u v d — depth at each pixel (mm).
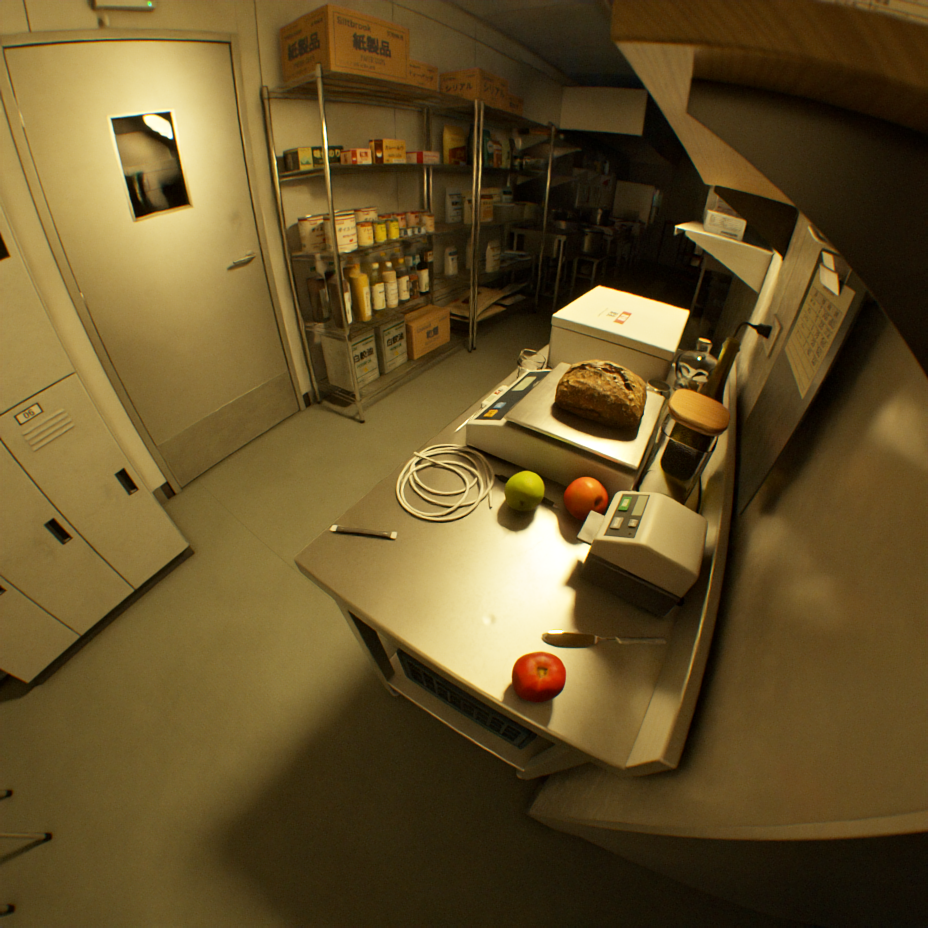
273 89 1189
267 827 745
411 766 925
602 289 1074
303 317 2001
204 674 1067
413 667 847
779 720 192
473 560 568
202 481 1784
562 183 3942
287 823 763
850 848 91
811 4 54
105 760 773
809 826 111
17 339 623
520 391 792
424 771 916
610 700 407
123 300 1155
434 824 802
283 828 751
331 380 2208
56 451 812
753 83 101
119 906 475
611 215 5596
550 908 625
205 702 995
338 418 2216
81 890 468
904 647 119
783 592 280
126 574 1137
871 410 227
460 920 607
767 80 93
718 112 120
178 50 804
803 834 111
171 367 1463
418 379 2574
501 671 441
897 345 202
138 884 537
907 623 124
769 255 839
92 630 1071
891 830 71
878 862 85
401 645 480
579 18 1641
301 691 1072
